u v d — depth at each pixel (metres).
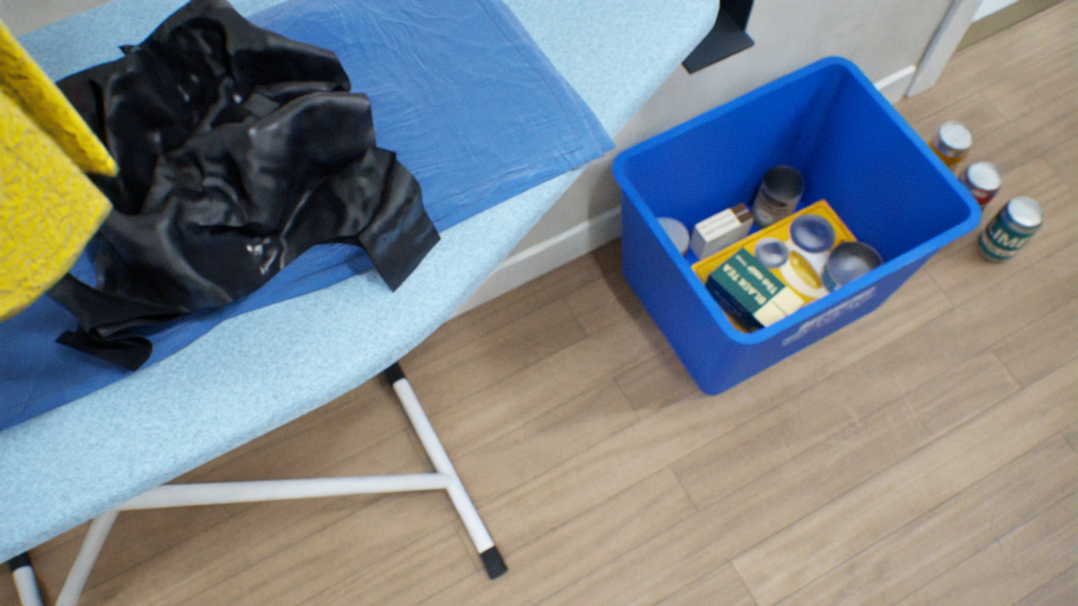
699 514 1.446
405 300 0.623
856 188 1.538
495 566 1.385
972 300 1.604
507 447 1.493
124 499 0.582
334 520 1.443
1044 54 1.837
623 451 1.489
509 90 0.694
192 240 0.582
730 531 1.434
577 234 1.567
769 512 1.447
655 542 1.427
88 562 1.162
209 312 0.615
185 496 1.006
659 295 1.480
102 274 0.619
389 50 0.711
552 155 0.669
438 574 1.407
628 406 1.522
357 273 0.630
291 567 1.412
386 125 0.681
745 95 1.420
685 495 1.458
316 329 0.614
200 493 1.023
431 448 1.467
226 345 0.609
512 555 1.419
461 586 1.400
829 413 1.516
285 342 0.610
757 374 1.546
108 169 0.377
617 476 1.472
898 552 1.420
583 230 1.566
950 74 1.816
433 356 1.561
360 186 0.621
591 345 1.569
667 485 1.465
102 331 0.564
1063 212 1.680
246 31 0.646
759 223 1.653
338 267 0.632
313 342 0.610
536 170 0.663
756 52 1.396
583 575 1.406
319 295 0.625
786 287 1.468
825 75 1.466
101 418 0.587
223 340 0.610
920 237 1.450
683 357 1.525
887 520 1.441
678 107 1.414
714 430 1.504
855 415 1.515
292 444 1.496
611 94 0.697
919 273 1.627
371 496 1.459
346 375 0.603
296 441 1.498
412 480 1.355
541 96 0.691
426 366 1.553
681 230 1.516
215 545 1.427
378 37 0.715
